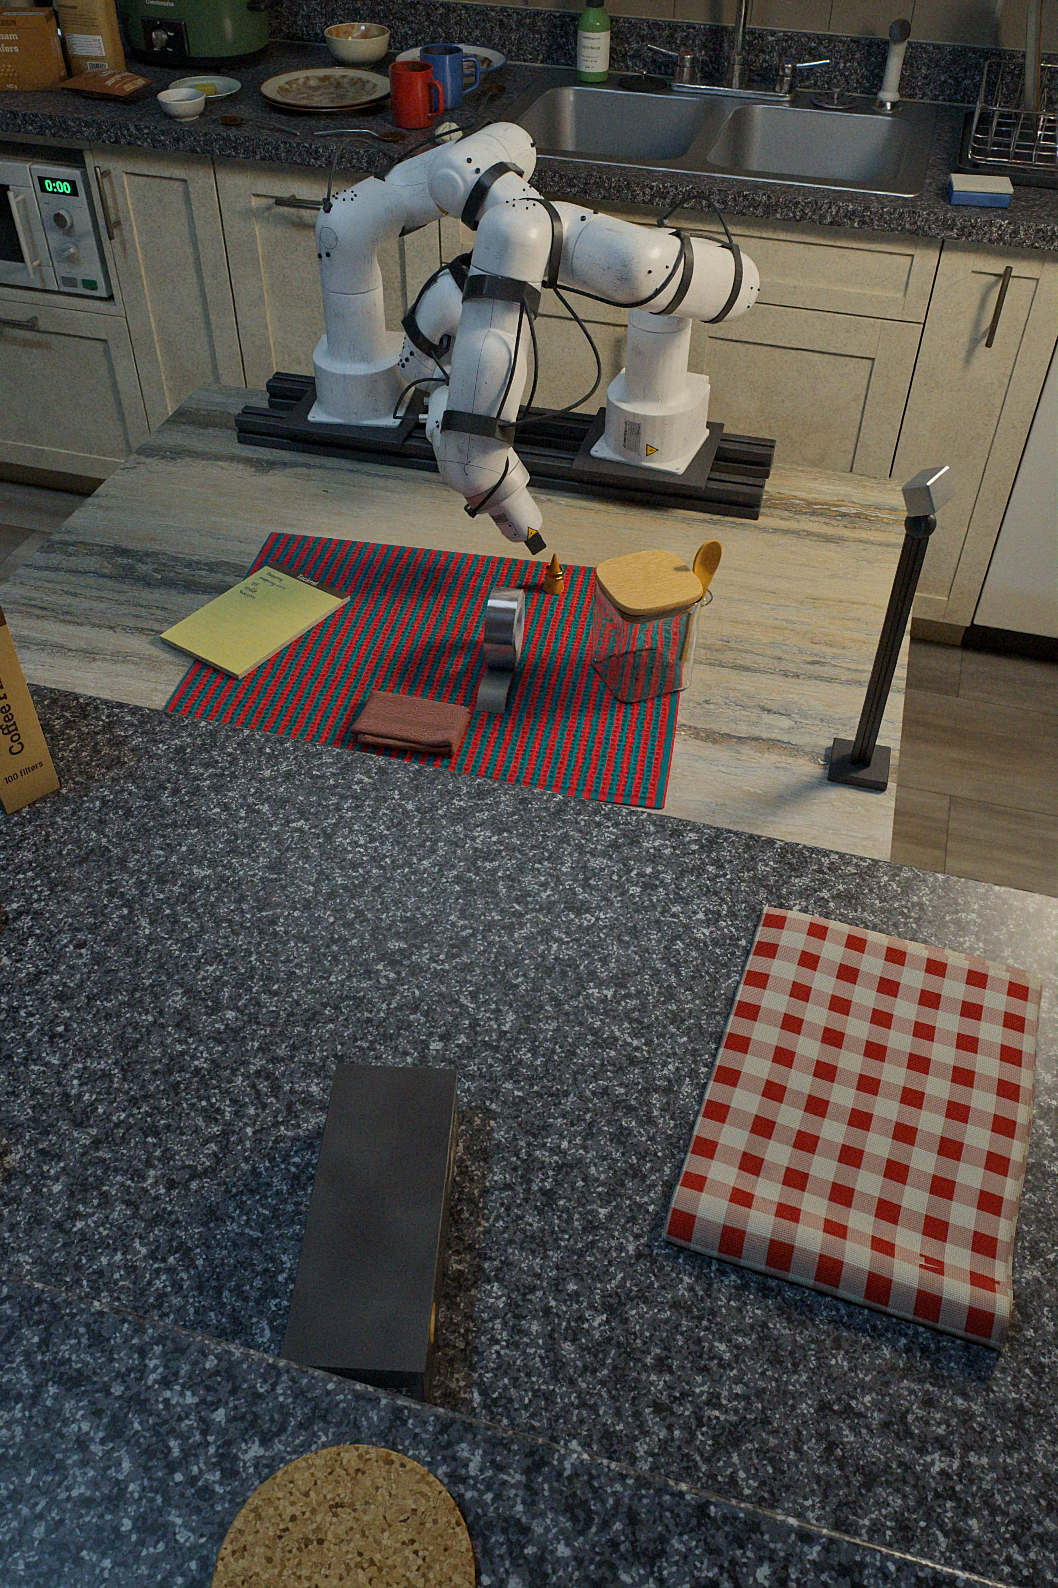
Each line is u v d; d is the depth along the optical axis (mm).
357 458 1797
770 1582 495
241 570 1602
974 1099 876
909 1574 498
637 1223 815
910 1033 917
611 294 1381
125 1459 525
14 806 1073
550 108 2592
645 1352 756
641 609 1325
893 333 2295
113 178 2519
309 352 2662
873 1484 706
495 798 1095
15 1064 896
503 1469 524
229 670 1440
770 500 1737
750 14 2549
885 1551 504
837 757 1344
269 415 1816
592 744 1369
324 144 2324
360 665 1462
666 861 1044
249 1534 500
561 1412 731
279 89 2485
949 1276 775
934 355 2300
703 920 999
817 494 1750
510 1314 772
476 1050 909
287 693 1425
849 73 2556
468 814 1081
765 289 2307
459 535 1666
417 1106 815
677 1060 905
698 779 1335
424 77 2334
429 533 1668
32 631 1506
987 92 2511
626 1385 743
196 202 2504
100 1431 533
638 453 1694
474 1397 737
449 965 964
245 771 1116
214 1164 842
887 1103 875
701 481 1681
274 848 1050
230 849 1048
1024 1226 817
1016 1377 748
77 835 1058
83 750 1133
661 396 1659
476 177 1491
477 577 1592
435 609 1543
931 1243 800
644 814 1083
